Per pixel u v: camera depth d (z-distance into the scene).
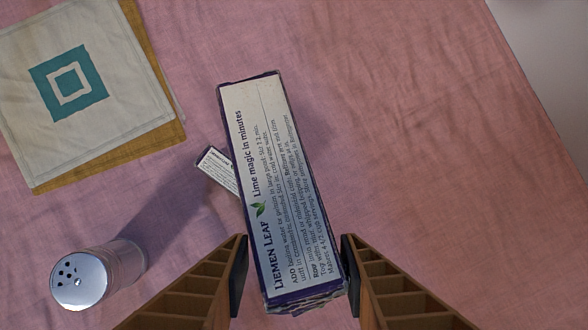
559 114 0.424
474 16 0.447
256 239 0.118
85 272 0.322
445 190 0.433
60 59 0.428
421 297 0.097
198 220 0.425
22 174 0.420
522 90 0.443
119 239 0.403
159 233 0.423
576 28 0.358
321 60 0.440
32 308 0.415
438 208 0.432
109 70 0.429
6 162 0.424
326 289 0.113
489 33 0.446
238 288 0.114
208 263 0.115
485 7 0.448
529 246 0.431
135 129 0.425
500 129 0.439
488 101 0.441
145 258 0.407
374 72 0.440
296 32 0.441
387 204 0.431
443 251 0.429
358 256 0.118
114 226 0.422
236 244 0.128
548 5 0.373
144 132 0.425
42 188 0.420
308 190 0.125
